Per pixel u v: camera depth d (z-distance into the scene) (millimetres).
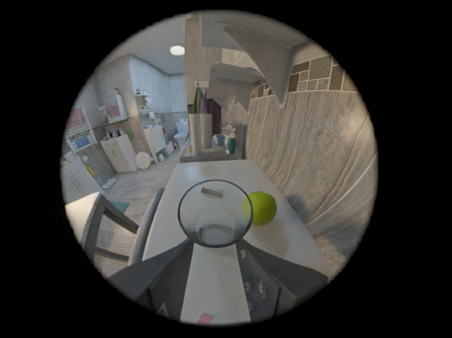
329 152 98
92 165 884
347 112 55
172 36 522
